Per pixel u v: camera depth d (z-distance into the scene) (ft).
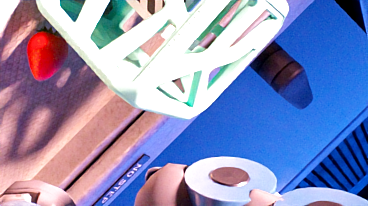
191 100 1.346
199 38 1.306
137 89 1.155
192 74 1.421
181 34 1.130
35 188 0.607
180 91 1.422
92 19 1.200
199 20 1.124
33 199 0.598
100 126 1.791
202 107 1.387
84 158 1.786
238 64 1.369
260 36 1.327
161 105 1.245
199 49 1.415
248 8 1.225
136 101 1.176
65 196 0.616
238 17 1.231
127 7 1.483
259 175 0.546
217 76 1.389
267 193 0.515
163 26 1.157
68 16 1.231
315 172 9.745
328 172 10.429
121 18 1.489
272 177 0.544
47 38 1.332
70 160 1.796
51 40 1.334
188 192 0.530
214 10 1.122
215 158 0.569
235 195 0.517
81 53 1.199
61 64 1.357
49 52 1.330
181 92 1.421
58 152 1.812
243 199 0.512
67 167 1.795
